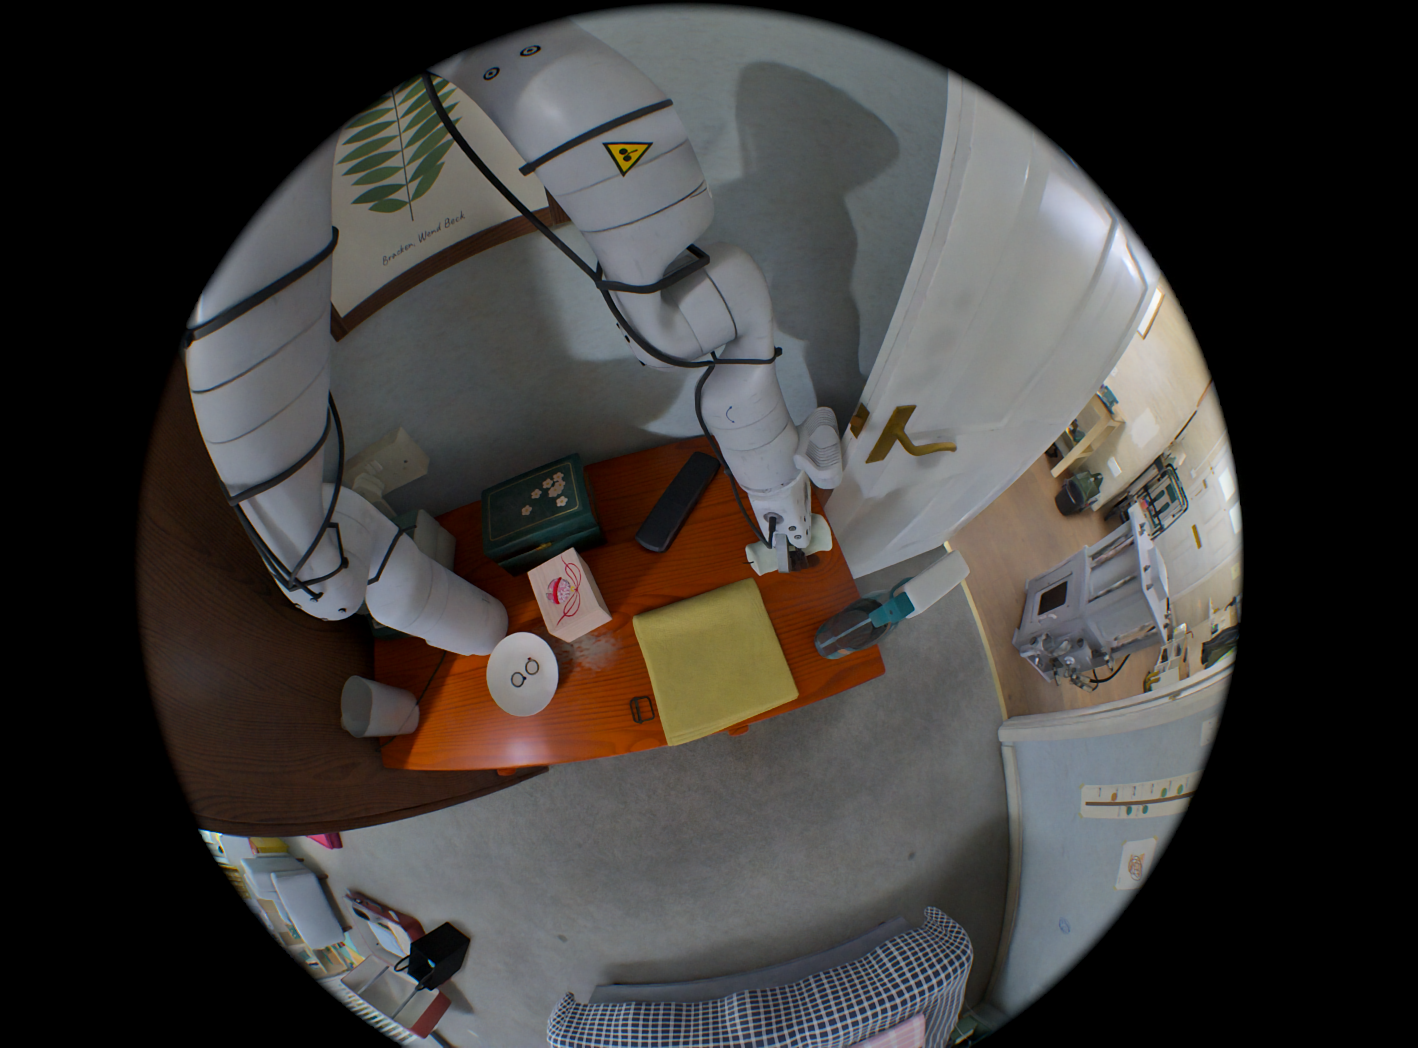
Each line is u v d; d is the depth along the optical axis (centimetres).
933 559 139.0
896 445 47.4
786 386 52.8
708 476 51.4
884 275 32.8
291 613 28.4
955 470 62.9
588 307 32.9
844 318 40.5
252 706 15.4
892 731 112.3
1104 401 81.6
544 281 27.9
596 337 37.2
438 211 14.1
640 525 51.0
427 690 42.0
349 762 31.4
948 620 127.4
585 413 48.6
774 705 40.2
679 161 7.4
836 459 26.8
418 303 23.2
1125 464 97.9
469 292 25.3
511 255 23.5
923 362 30.8
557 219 20.4
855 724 115.0
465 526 52.8
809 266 32.1
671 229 10.7
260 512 7.7
